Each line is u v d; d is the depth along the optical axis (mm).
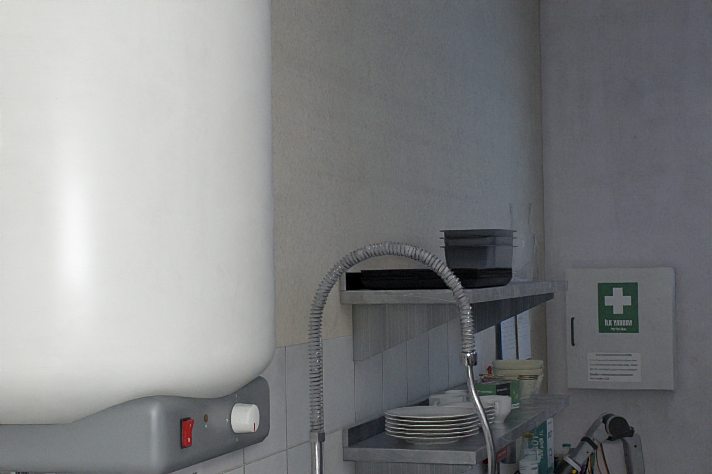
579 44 4953
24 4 1108
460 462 2628
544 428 4329
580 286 4783
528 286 3174
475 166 3926
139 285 1127
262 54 1270
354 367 2806
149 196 1134
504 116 4341
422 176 3362
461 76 3787
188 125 1161
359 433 2781
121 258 1120
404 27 3239
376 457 2689
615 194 4895
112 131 1121
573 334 4757
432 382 3399
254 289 1234
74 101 1111
